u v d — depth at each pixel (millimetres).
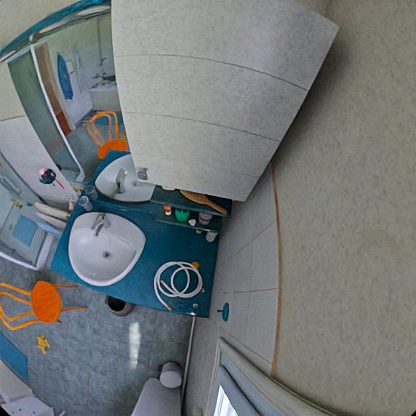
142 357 1144
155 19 140
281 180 382
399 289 72
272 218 379
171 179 470
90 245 1002
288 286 259
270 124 285
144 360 1129
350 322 112
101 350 1068
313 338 153
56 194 1115
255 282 385
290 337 199
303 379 125
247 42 167
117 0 98
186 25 151
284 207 345
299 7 99
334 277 164
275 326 240
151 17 136
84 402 573
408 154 82
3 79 209
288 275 270
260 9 118
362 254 131
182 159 398
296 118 335
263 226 422
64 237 883
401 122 84
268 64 191
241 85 230
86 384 754
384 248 104
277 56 176
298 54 164
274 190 402
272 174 431
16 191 1127
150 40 170
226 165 397
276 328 236
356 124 156
